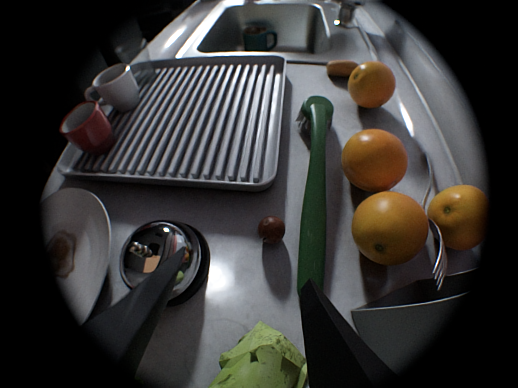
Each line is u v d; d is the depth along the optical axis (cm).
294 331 16.1
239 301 17.5
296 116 28.5
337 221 20.7
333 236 20.0
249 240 20.1
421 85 30.2
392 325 11.8
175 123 27.8
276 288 17.9
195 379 14.4
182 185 22.4
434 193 21.8
